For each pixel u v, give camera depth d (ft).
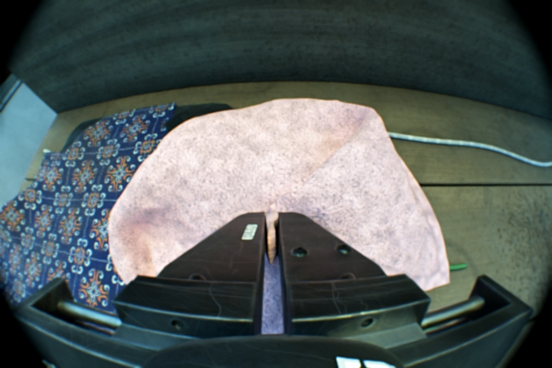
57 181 0.627
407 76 0.716
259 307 0.186
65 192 0.629
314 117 0.497
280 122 0.492
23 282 0.467
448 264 0.475
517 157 0.592
